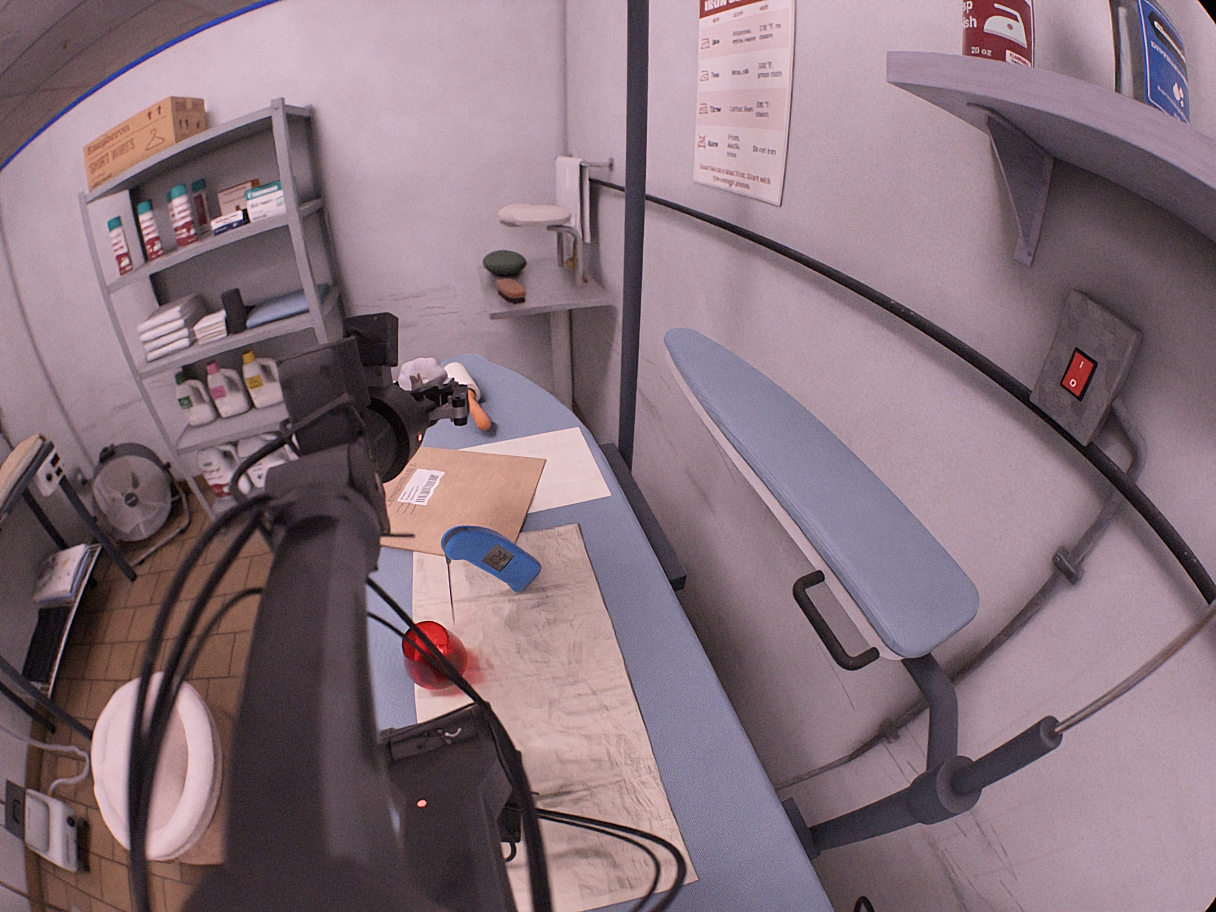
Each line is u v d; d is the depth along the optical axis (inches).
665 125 34.63
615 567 22.64
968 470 16.46
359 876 2.26
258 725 3.49
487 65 51.85
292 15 35.34
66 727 30.94
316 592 5.51
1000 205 11.49
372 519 7.92
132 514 60.20
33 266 34.08
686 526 50.61
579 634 19.64
